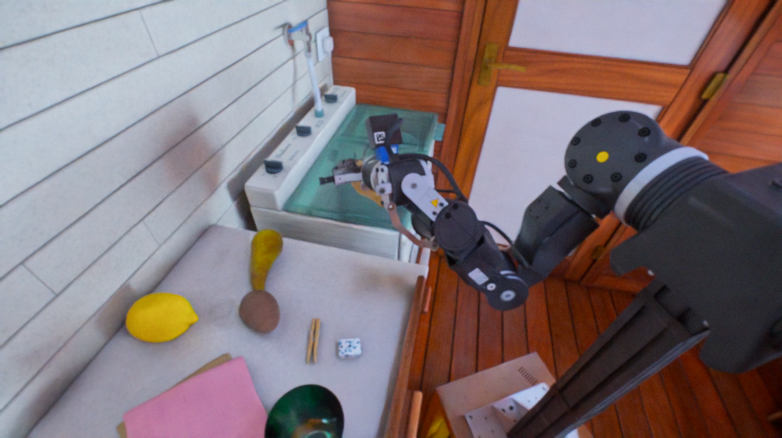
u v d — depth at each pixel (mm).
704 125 1091
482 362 1408
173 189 620
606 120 401
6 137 371
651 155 356
